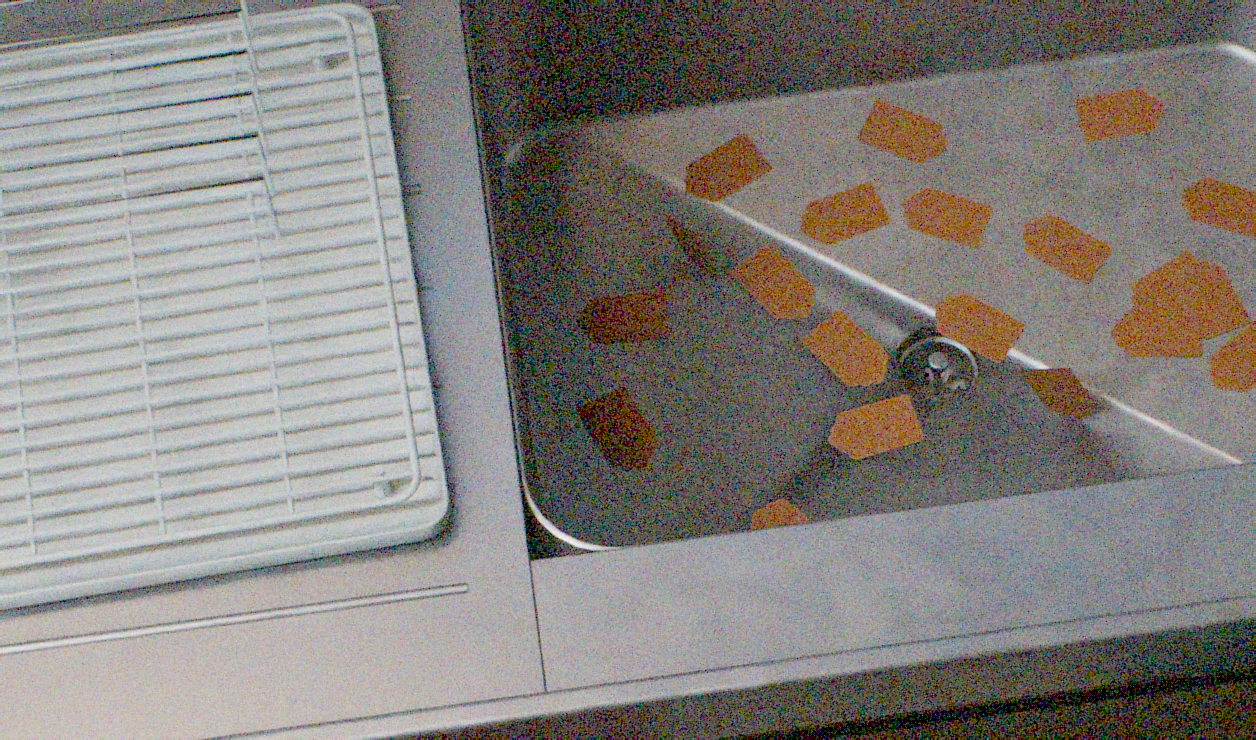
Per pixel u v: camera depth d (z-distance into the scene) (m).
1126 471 1.716
